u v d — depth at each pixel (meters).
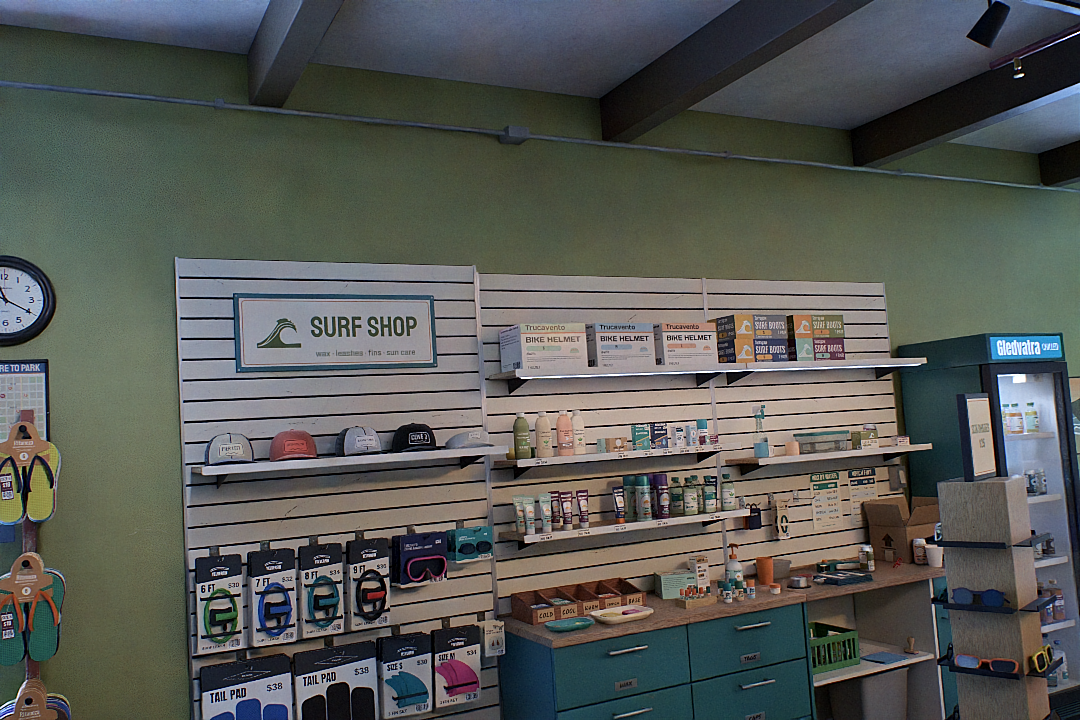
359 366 3.637
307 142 3.664
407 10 3.314
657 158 4.431
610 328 3.905
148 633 3.230
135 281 3.326
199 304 3.399
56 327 3.196
